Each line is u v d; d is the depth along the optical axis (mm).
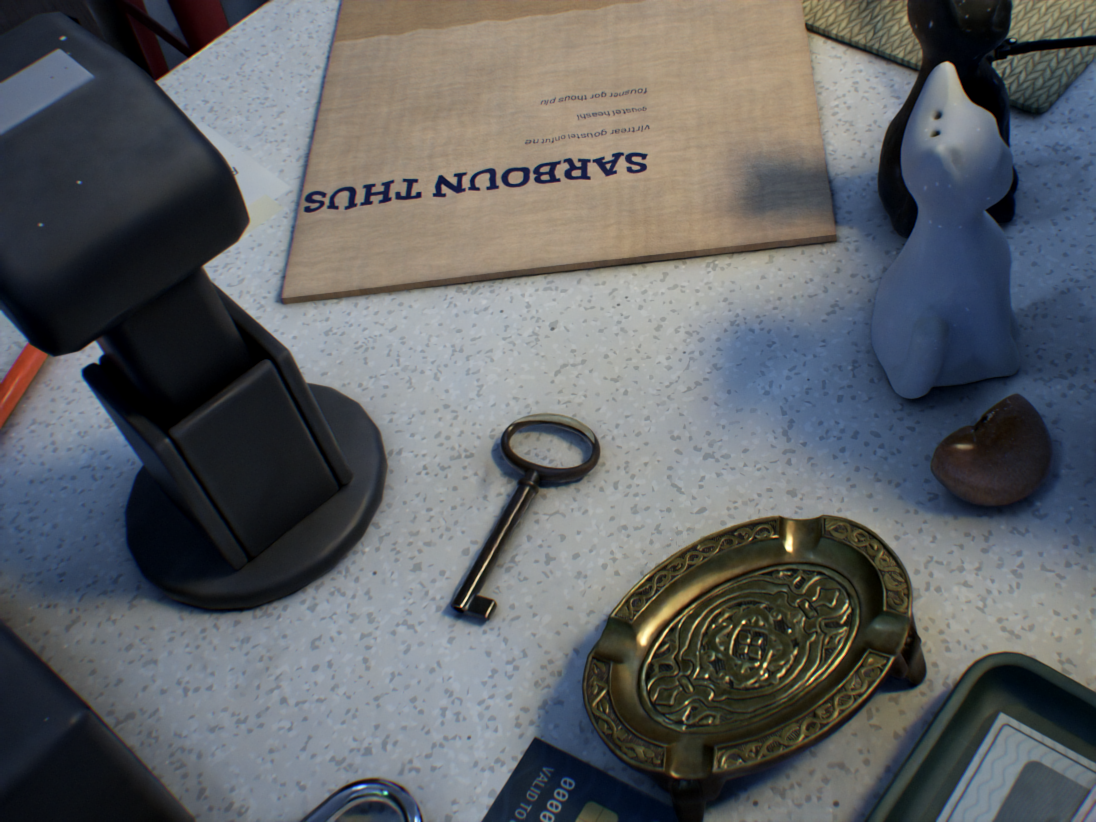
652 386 497
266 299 554
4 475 514
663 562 421
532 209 559
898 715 405
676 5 630
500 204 564
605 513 465
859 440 469
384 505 480
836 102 581
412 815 395
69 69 381
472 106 607
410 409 506
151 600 468
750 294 519
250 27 677
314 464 456
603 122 587
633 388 498
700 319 514
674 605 416
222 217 381
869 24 605
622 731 387
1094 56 574
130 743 435
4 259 354
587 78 608
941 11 445
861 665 390
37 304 356
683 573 418
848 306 508
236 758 426
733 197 547
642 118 585
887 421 473
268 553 461
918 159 404
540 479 472
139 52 2070
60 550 488
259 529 453
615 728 388
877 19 606
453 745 419
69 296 359
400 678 436
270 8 686
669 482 469
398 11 661
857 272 518
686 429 483
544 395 501
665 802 398
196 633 457
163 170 370
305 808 412
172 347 405
